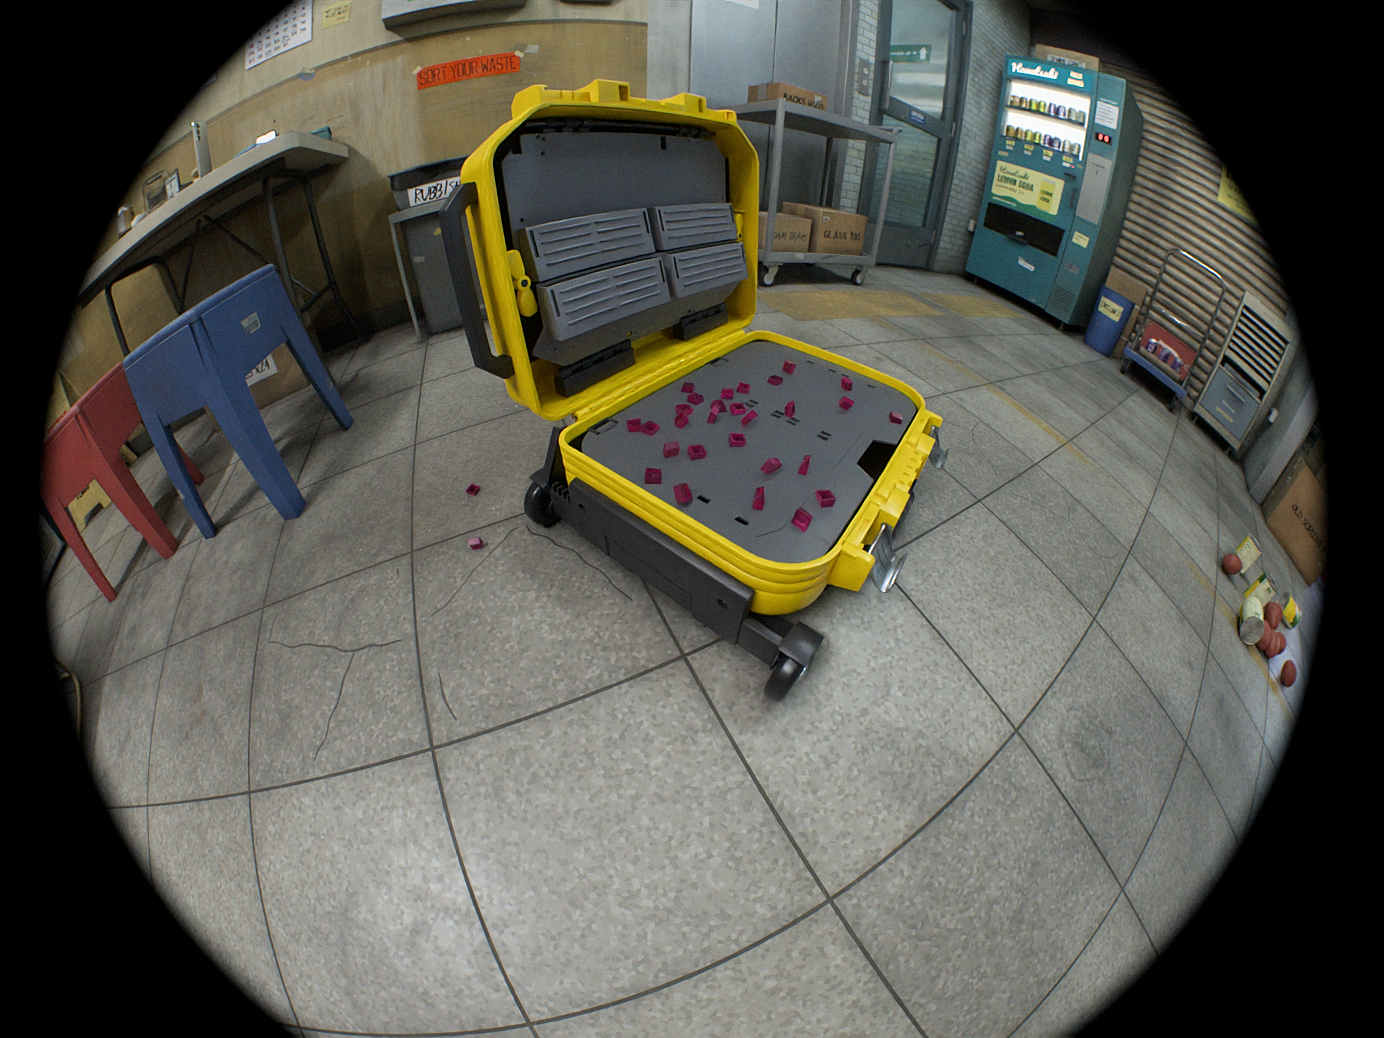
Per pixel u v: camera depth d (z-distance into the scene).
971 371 1.064
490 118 0.937
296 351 0.581
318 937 0.175
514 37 0.736
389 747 0.349
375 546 0.545
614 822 0.327
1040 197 1.495
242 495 0.622
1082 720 0.357
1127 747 0.312
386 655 0.426
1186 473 0.820
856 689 0.423
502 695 0.410
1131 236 1.337
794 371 0.647
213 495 0.622
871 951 0.227
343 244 0.979
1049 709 0.377
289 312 0.545
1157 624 0.438
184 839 0.170
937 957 0.207
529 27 0.725
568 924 0.253
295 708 0.354
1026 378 1.103
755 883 0.287
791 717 0.404
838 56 1.147
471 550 0.549
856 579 0.383
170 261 0.543
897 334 1.212
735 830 0.324
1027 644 0.446
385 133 0.792
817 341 1.093
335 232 0.933
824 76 1.225
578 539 0.569
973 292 2.045
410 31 0.550
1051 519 0.620
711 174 0.534
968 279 2.410
